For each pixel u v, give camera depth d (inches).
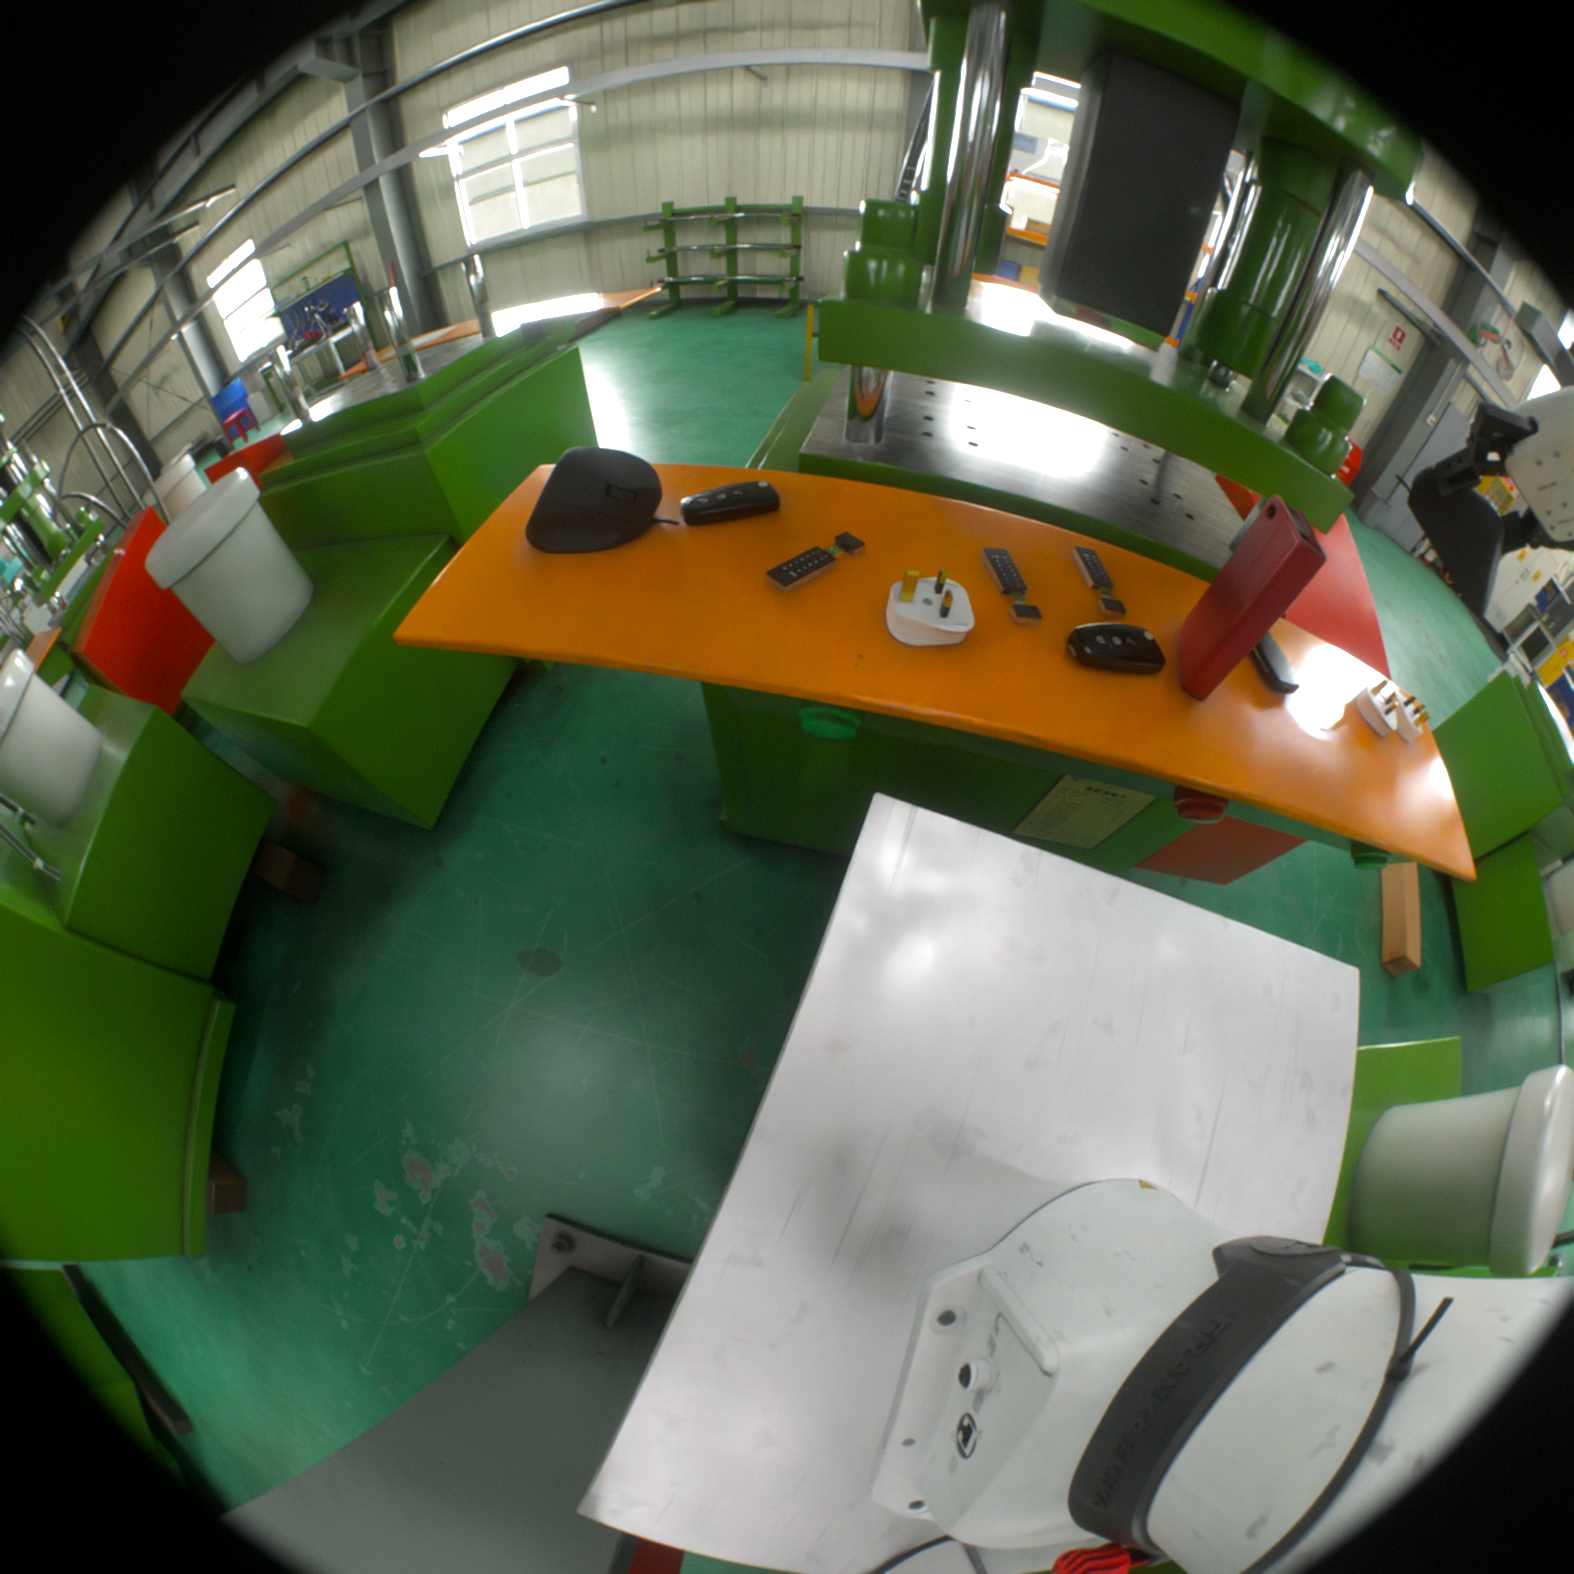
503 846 42.85
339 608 30.05
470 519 34.11
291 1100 30.19
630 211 100.54
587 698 50.13
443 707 39.06
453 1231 27.81
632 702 49.97
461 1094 33.22
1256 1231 6.37
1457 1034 32.03
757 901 41.66
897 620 11.97
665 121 67.23
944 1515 2.96
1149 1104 8.04
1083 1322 4.12
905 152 68.14
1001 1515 2.38
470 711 42.95
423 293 115.56
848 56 37.77
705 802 45.38
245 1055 31.02
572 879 41.84
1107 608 13.20
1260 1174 7.01
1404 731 12.43
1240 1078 8.10
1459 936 38.73
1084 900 9.96
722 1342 6.09
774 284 121.93
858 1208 7.38
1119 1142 7.74
